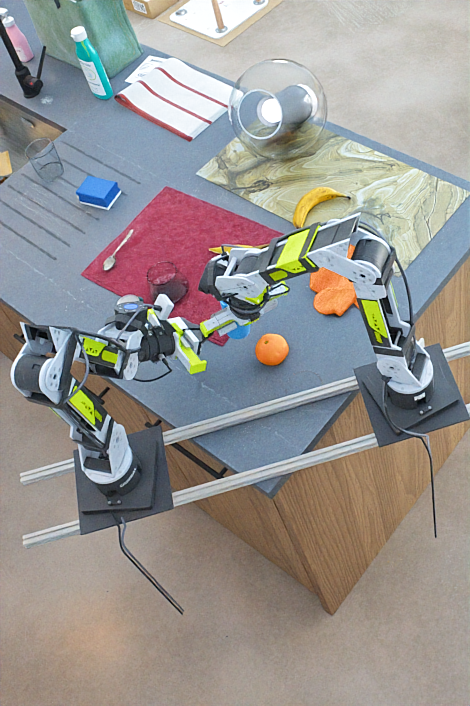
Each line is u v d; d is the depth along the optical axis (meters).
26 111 2.407
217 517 2.309
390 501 2.256
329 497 1.859
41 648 2.303
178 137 2.218
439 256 1.867
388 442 1.566
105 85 2.325
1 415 2.817
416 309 1.783
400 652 2.206
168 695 2.192
